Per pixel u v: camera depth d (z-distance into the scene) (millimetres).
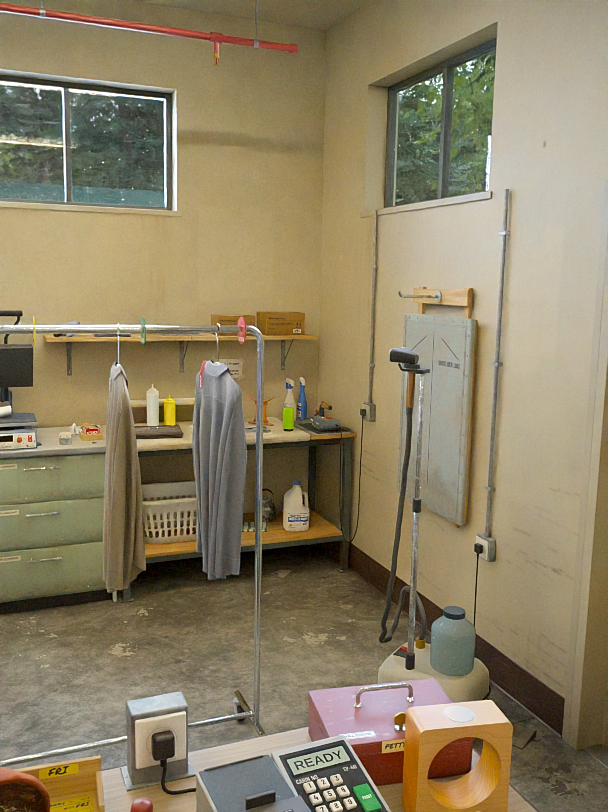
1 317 4368
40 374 4492
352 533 4772
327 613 4158
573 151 2879
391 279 4194
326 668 3567
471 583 3603
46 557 4057
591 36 2773
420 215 3894
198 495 2832
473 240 3484
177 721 1290
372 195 4468
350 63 4549
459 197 3551
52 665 3542
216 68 4616
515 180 3196
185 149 4617
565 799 2690
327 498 5106
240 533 2648
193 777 1316
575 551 2951
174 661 3603
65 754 2667
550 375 3044
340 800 1121
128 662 3584
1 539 3958
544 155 3026
